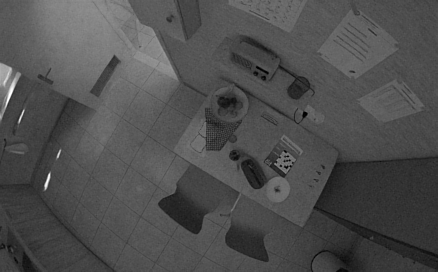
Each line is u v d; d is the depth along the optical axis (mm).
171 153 2107
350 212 1091
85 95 1821
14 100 1307
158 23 835
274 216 1572
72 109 2189
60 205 2010
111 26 1661
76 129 2150
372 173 1071
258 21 692
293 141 1381
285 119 1407
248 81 1272
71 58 1377
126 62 2212
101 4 1350
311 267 1896
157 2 658
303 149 1377
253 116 1410
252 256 1210
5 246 974
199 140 1364
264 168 1360
